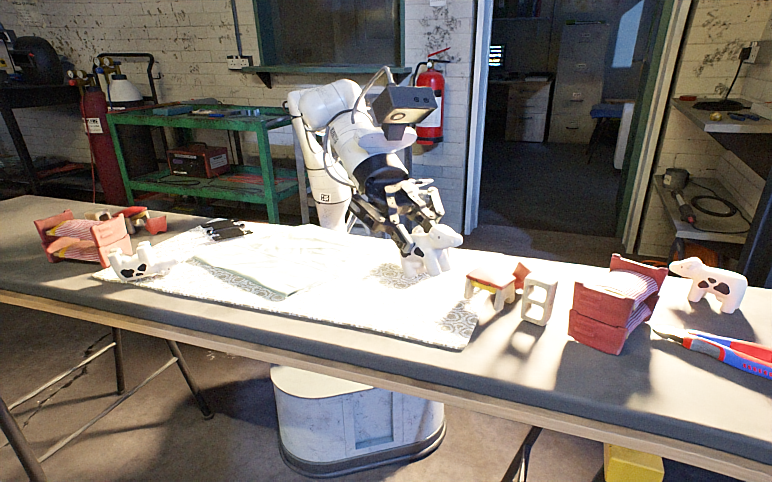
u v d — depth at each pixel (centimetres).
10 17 341.8
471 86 261.2
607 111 464.7
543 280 65.2
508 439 139.2
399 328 66.8
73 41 332.0
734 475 49.9
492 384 57.2
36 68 314.3
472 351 62.3
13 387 164.9
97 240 84.3
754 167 157.6
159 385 163.4
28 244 98.8
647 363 59.8
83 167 350.1
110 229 86.8
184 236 100.7
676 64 232.1
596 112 464.1
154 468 131.6
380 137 64.7
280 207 328.5
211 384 163.5
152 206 279.7
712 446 50.5
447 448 136.3
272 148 311.3
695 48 213.8
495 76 605.8
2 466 136.0
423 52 254.2
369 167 65.9
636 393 54.7
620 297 58.0
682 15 210.9
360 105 74.1
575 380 56.9
